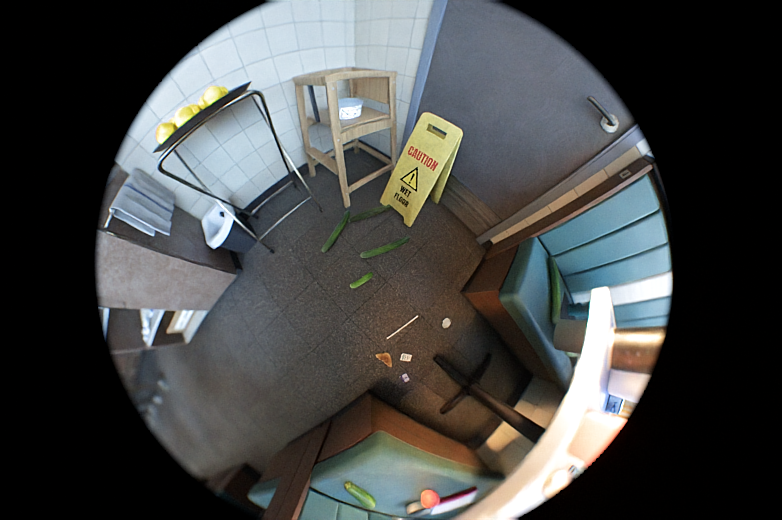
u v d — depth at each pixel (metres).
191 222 0.388
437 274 0.854
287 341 0.657
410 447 0.261
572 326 0.279
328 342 0.688
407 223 0.906
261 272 0.742
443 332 0.762
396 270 0.835
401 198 0.809
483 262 0.851
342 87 0.528
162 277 0.197
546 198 0.391
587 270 0.296
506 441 0.346
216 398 0.404
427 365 0.700
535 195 0.439
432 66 0.283
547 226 0.394
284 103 0.417
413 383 0.663
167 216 0.195
